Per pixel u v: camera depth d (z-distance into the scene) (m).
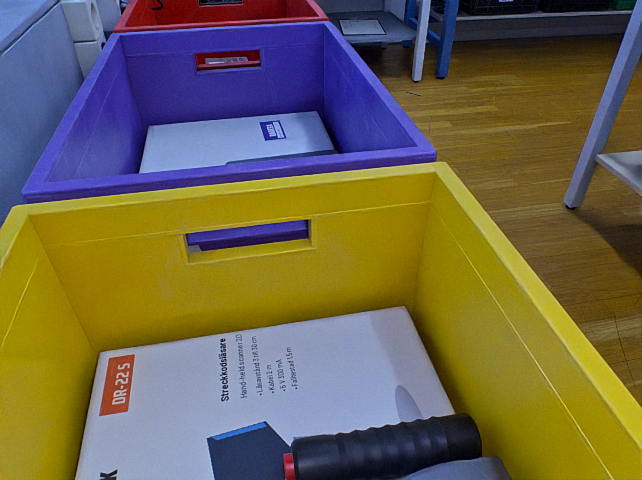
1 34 0.514
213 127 0.675
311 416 0.321
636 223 1.491
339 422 0.318
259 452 0.301
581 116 2.131
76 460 0.323
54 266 0.325
